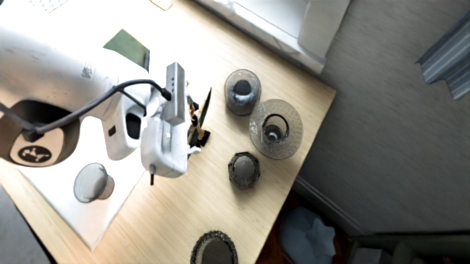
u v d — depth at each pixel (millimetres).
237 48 601
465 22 276
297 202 1318
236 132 511
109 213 453
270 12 578
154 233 437
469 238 586
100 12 666
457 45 284
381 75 464
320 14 442
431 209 655
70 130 264
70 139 272
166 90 310
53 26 227
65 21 656
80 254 427
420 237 745
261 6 586
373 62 456
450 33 295
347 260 1128
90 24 649
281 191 460
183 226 441
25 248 547
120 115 279
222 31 625
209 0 616
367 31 421
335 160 820
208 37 618
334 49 495
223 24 634
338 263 1197
